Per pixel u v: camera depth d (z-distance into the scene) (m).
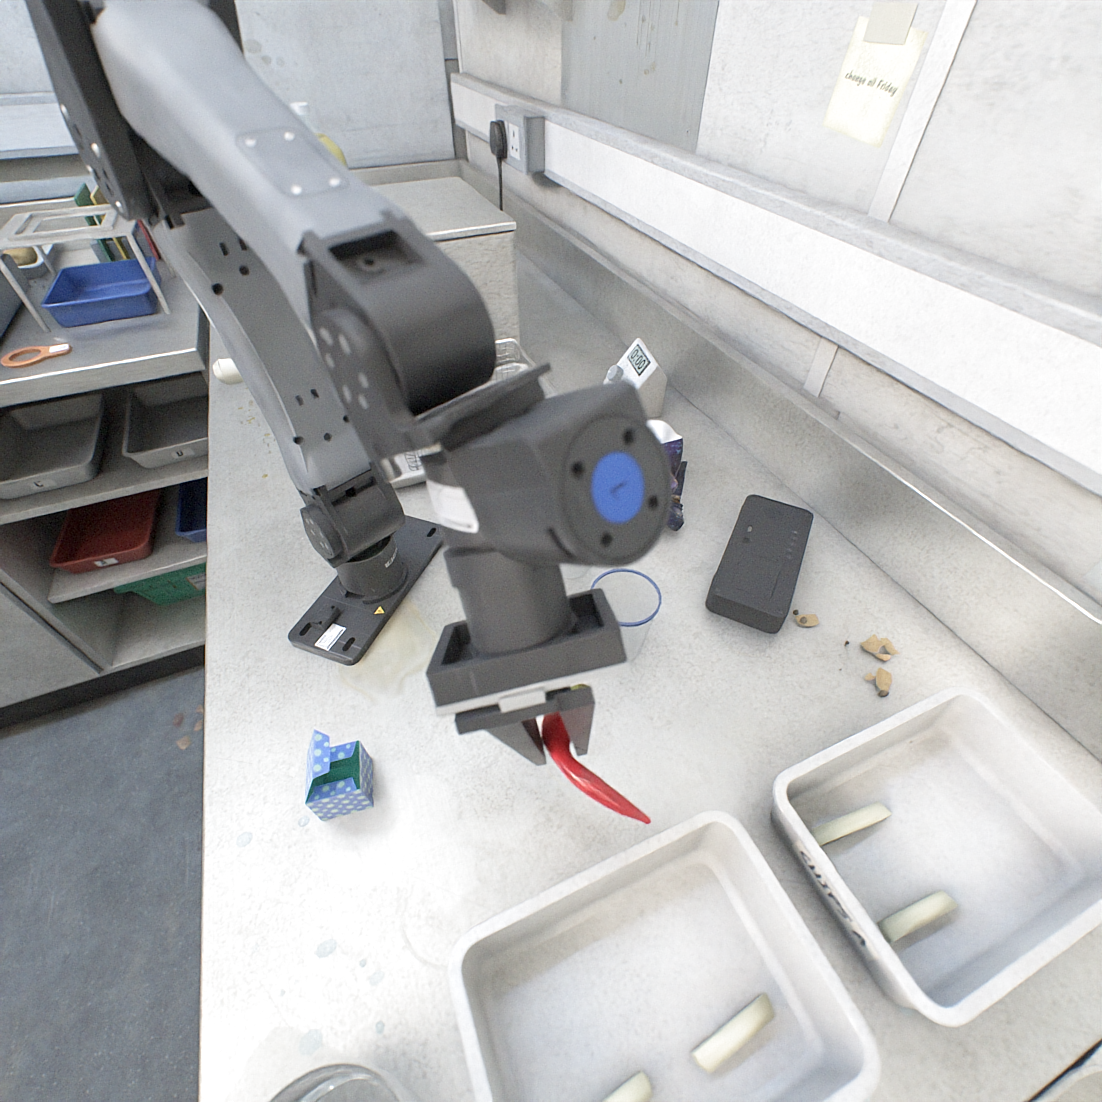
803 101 0.533
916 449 0.530
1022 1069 0.309
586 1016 0.324
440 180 0.870
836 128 0.510
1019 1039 0.318
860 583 0.558
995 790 0.413
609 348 0.919
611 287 0.914
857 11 0.463
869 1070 0.273
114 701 1.449
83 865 1.179
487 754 0.436
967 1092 0.302
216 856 0.386
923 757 0.431
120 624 1.453
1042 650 0.445
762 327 0.669
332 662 0.496
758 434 0.685
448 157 1.470
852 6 0.466
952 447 0.497
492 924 0.316
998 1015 0.325
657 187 0.720
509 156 1.026
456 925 0.357
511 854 0.386
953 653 0.500
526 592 0.262
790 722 0.454
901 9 0.432
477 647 0.280
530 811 0.406
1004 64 0.384
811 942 0.309
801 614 0.531
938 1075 0.307
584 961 0.342
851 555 0.586
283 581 0.564
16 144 1.123
